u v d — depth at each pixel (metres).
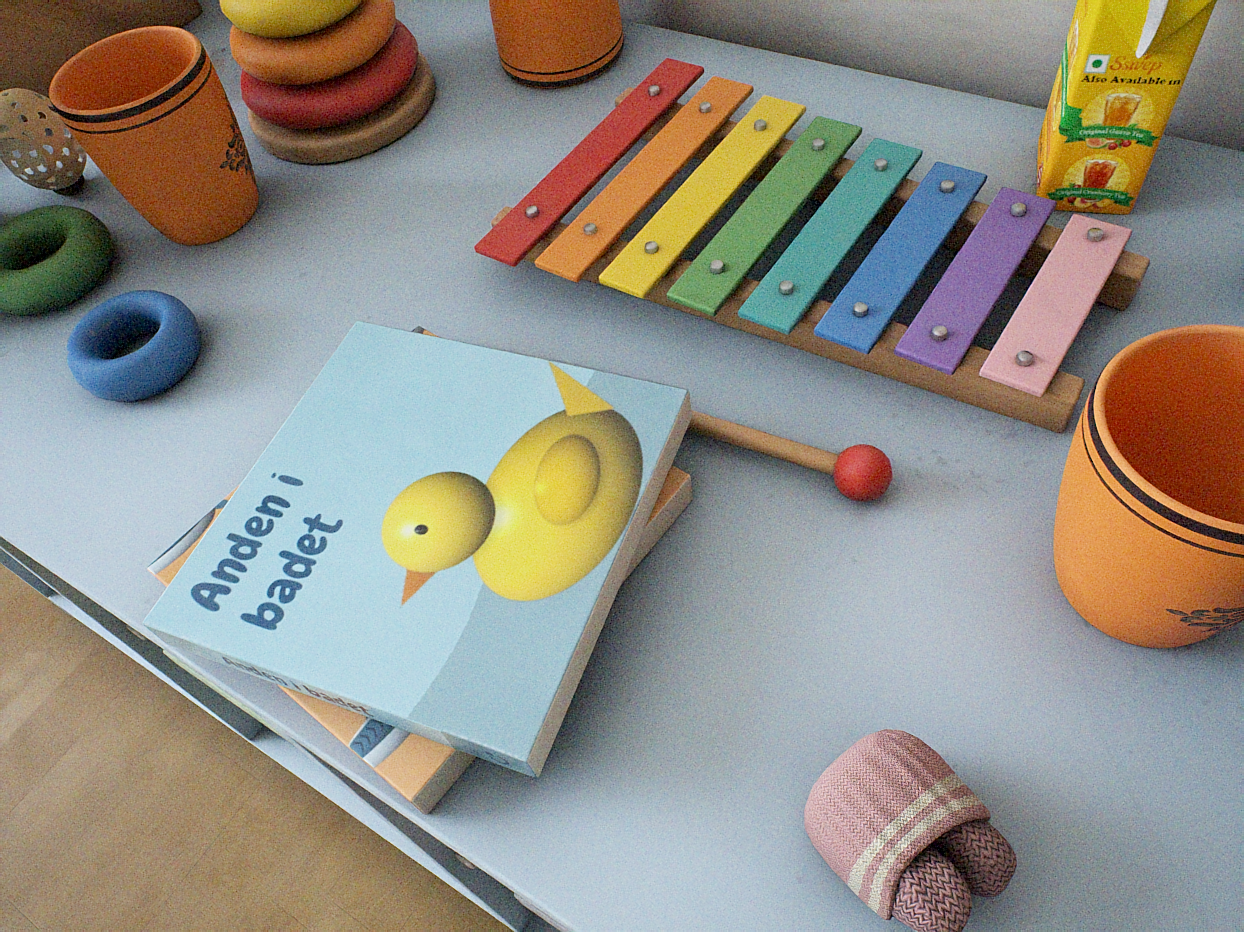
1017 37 0.475
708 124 0.459
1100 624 0.307
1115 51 0.365
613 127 0.468
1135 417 0.302
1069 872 0.273
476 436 0.353
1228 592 0.256
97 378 0.420
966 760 0.295
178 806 0.879
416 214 0.490
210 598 0.327
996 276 0.377
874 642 0.322
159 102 0.428
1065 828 0.280
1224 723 0.291
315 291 0.465
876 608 0.329
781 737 0.307
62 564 0.387
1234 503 0.307
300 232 0.494
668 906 0.282
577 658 0.300
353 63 0.497
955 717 0.303
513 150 0.512
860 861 0.254
